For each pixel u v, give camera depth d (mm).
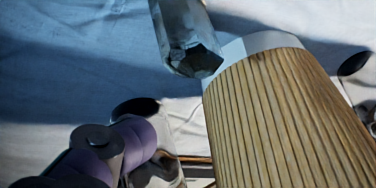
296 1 196
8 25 143
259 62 193
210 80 210
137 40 182
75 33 162
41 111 203
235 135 178
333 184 146
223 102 192
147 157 82
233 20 194
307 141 161
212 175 373
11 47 154
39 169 267
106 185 51
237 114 182
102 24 164
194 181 371
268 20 203
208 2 176
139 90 221
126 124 79
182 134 294
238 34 206
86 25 160
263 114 175
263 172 160
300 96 177
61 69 179
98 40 172
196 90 243
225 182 176
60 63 175
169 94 236
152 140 82
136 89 219
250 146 170
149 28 177
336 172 151
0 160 240
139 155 78
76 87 196
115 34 172
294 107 173
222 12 185
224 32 200
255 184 161
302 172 153
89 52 176
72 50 171
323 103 177
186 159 330
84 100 210
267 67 191
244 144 173
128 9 162
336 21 226
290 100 176
